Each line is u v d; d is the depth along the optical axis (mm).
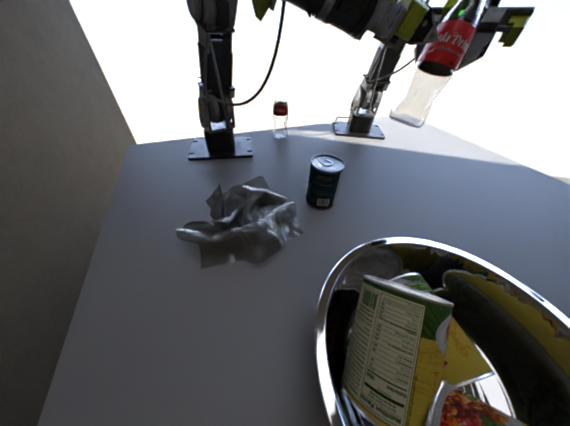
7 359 525
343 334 266
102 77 1548
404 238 289
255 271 332
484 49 328
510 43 312
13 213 631
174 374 232
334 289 233
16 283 590
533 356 228
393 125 864
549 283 343
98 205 1090
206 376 232
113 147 1443
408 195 505
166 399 217
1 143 647
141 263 332
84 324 264
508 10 300
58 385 221
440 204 485
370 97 672
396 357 160
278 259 351
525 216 469
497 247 396
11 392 516
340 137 744
